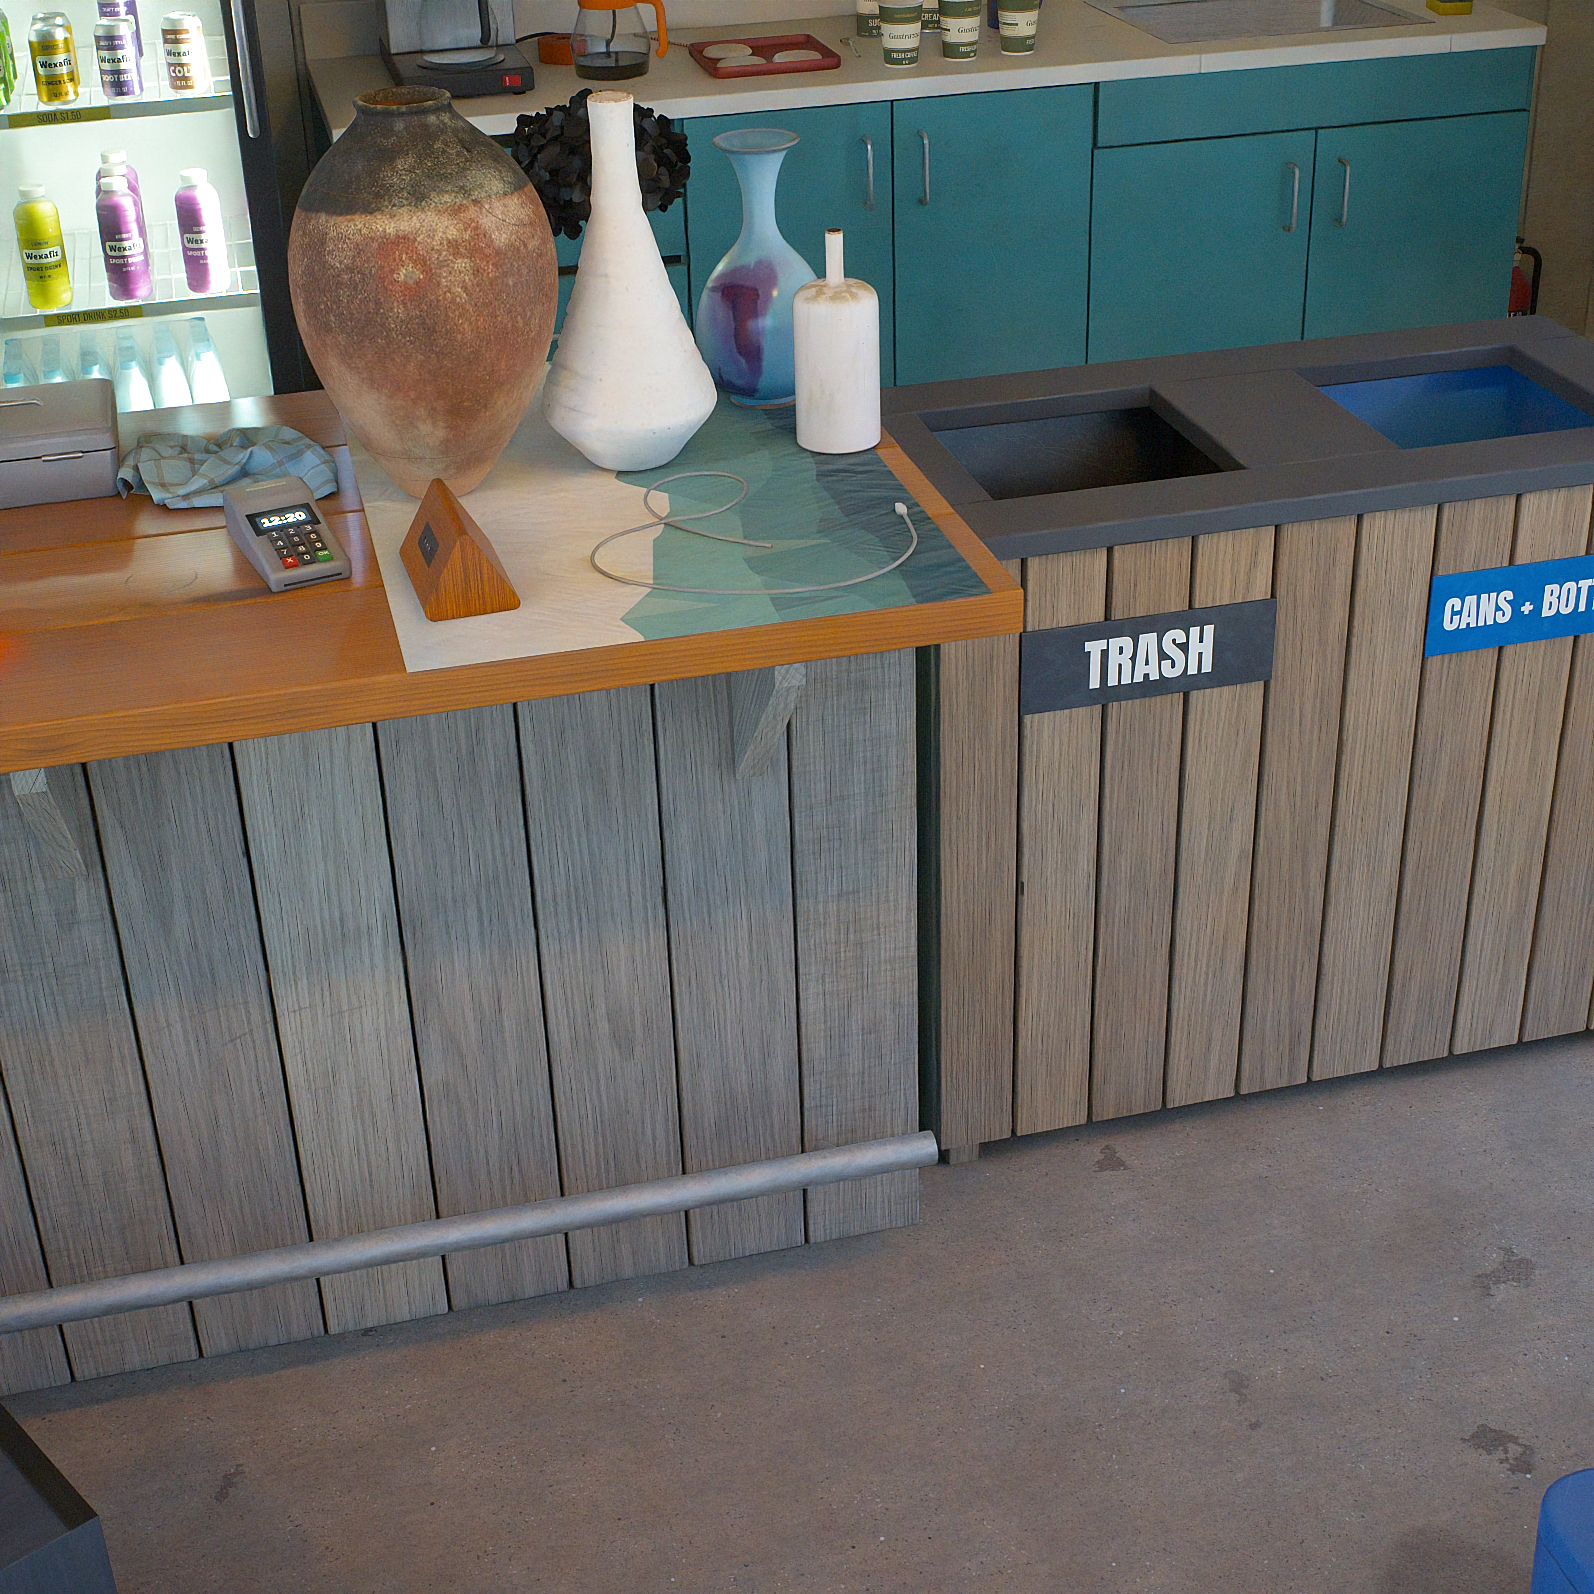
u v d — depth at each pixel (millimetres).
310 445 2511
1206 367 2963
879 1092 2717
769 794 2499
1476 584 2691
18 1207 2500
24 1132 2461
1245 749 2721
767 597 2182
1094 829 2720
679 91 4127
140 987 2416
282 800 2360
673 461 2499
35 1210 2510
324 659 2097
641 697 2408
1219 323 4544
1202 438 2774
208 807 2343
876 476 2443
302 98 4522
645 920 2531
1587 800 2883
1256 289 4530
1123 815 2721
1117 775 2693
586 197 2520
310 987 2466
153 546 2342
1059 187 4337
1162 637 2619
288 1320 2655
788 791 2506
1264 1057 2943
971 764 2638
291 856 2391
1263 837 2785
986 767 2644
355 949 2458
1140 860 2756
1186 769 2715
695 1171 2703
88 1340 2602
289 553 2241
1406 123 4449
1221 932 2835
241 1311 2634
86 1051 2436
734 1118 2683
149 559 2313
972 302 4398
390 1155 2587
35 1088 2441
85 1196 2515
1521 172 4556
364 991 2484
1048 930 2769
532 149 2546
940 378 4452
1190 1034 2896
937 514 2353
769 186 2538
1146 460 3011
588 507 2392
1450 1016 2989
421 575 2187
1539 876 2920
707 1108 2667
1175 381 2922
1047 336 4467
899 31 4208
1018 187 4317
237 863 2379
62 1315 2421
